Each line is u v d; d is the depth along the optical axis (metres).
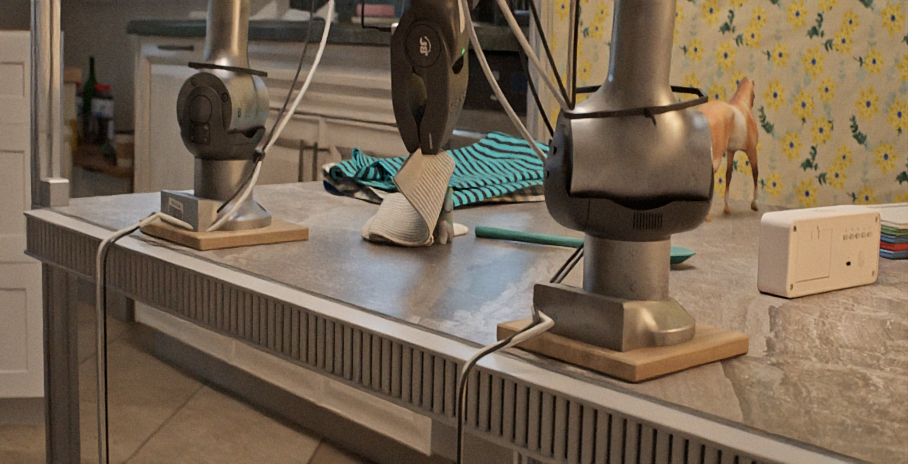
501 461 2.657
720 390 0.823
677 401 0.795
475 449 2.722
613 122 0.876
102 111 5.227
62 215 1.472
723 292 1.150
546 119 0.926
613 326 0.861
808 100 1.750
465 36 1.298
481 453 2.707
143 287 1.262
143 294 1.263
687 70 1.910
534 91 0.917
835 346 0.955
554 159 0.890
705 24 1.878
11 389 3.220
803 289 1.143
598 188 0.879
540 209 1.651
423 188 1.305
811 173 1.754
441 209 1.353
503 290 1.121
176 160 3.737
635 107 0.873
